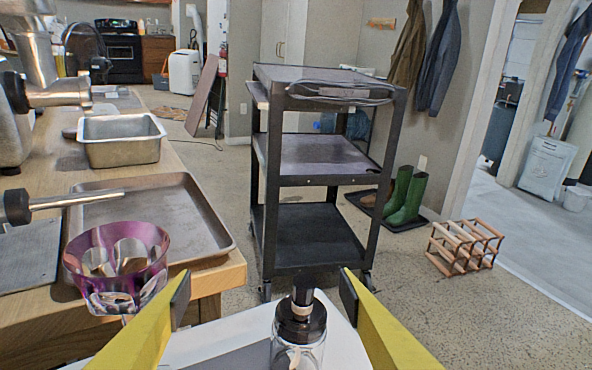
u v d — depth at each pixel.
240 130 3.825
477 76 2.151
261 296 1.646
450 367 1.443
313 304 0.371
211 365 0.404
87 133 0.933
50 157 0.849
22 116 0.775
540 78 2.995
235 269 0.538
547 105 3.084
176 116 4.690
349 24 2.952
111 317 0.462
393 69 2.534
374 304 0.144
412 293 1.866
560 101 3.021
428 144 2.560
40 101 0.744
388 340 0.119
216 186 2.845
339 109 1.433
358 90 1.349
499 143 3.651
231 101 3.645
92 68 3.282
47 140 0.957
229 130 3.761
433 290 1.903
